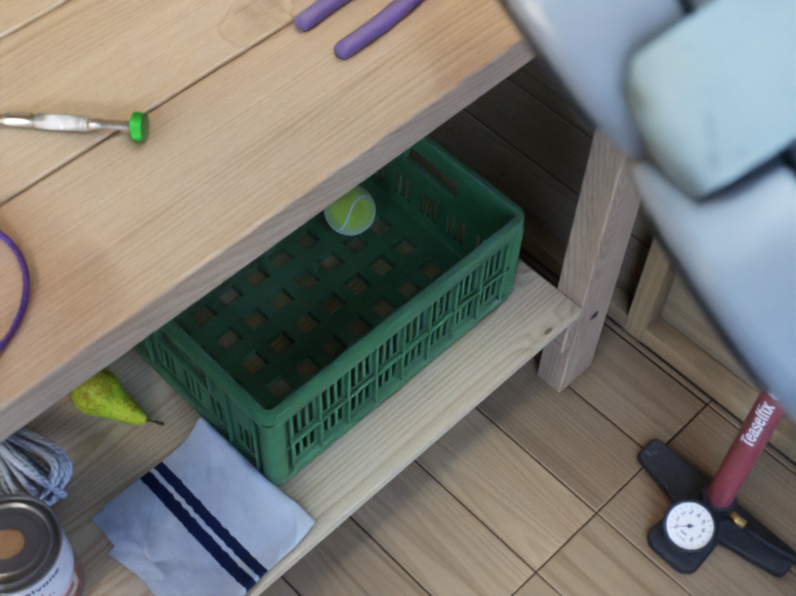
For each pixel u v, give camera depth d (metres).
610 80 0.257
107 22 0.895
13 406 0.720
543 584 1.556
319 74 0.869
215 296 1.521
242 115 0.845
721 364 1.707
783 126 0.245
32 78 0.862
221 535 1.348
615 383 1.729
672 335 1.732
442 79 0.869
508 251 1.428
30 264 0.770
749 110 0.245
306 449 1.379
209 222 0.792
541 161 1.746
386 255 1.562
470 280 1.417
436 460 1.654
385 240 1.576
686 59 0.247
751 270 0.254
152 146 0.828
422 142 1.469
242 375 1.457
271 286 1.531
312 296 1.524
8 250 0.776
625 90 0.256
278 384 1.464
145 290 0.760
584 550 1.583
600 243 1.426
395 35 0.893
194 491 1.378
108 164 0.818
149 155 0.823
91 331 0.742
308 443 1.372
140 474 1.393
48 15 0.898
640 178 0.275
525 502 1.621
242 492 1.371
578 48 0.254
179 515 1.361
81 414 1.436
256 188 0.809
